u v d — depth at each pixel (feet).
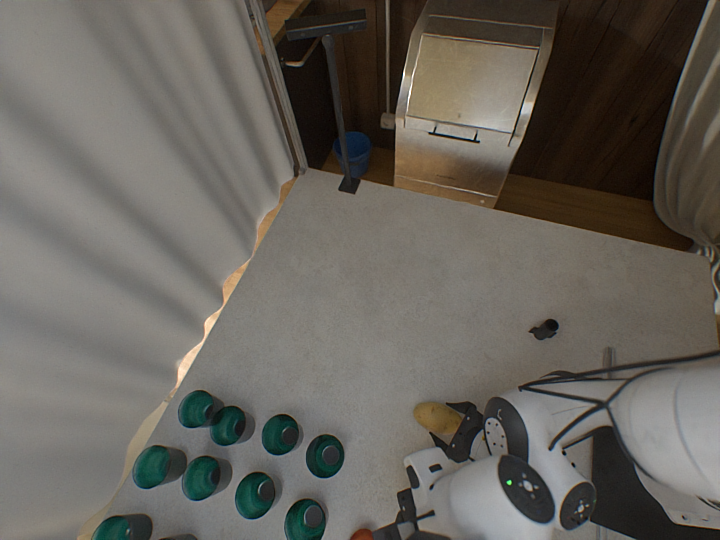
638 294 3.019
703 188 5.034
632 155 5.920
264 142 3.347
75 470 2.232
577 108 5.558
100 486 2.421
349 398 2.769
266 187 3.473
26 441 1.936
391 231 3.502
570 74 5.173
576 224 6.426
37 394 1.878
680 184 5.148
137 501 2.527
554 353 2.829
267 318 3.142
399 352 2.916
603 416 1.578
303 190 3.837
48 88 1.579
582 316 2.959
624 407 1.092
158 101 2.095
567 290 3.079
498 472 1.244
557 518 1.469
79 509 2.303
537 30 4.100
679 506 2.119
